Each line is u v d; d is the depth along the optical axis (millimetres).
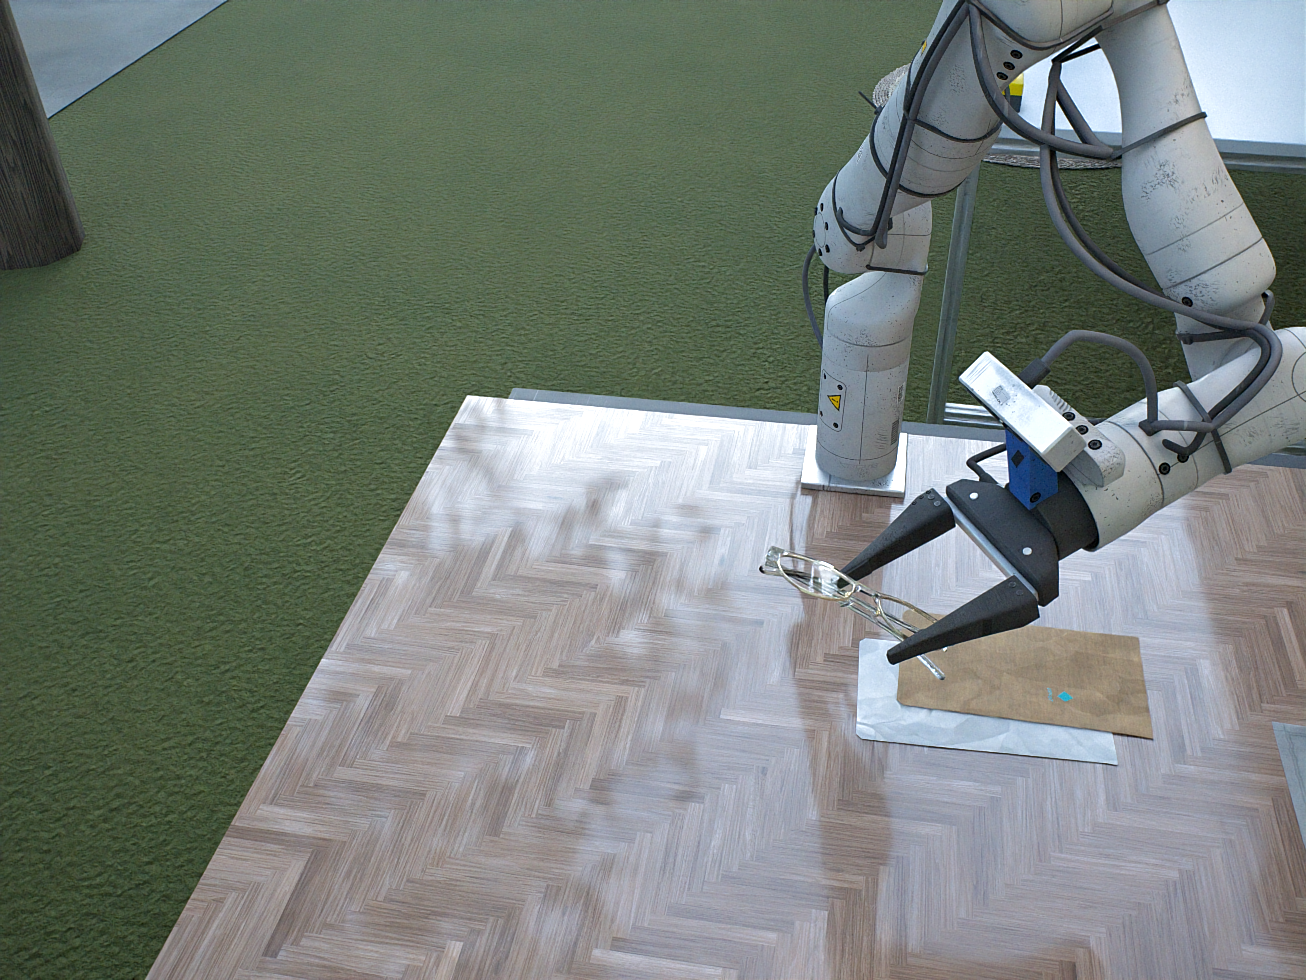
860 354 1302
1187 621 1226
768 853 1019
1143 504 827
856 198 1150
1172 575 1280
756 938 958
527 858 1019
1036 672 1172
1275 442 829
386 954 952
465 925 971
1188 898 980
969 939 955
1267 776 1074
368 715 1145
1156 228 843
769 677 1175
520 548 1329
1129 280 842
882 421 1353
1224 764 1085
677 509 1378
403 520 1370
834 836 1031
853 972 934
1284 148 2225
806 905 980
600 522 1362
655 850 1023
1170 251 843
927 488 1401
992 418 2684
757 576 1288
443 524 1363
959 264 2493
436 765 1097
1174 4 2859
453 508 1386
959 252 2486
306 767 1098
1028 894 985
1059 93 869
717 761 1096
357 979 936
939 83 936
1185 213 830
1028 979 928
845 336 1298
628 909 980
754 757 1099
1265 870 999
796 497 1392
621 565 1305
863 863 1010
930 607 1247
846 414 1351
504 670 1187
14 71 3509
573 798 1066
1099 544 834
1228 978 926
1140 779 1073
